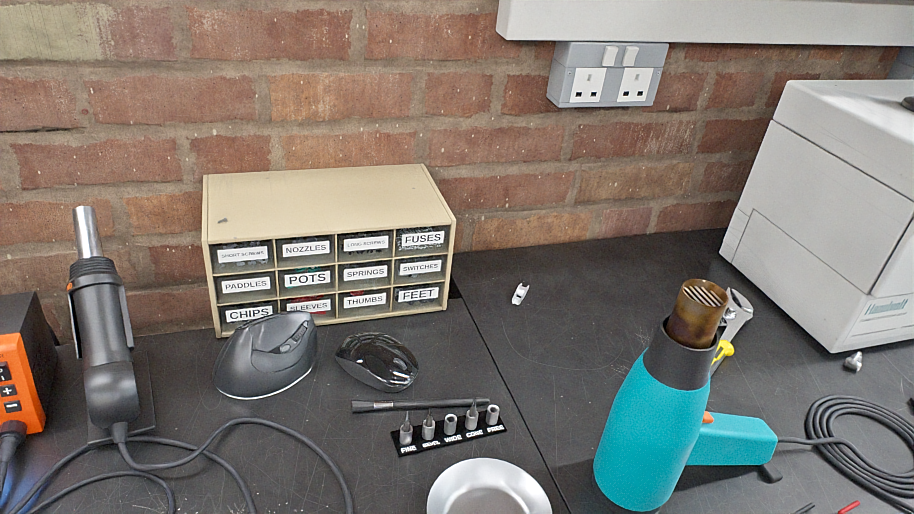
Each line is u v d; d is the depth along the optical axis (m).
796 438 0.678
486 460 0.605
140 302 0.861
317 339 0.725
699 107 0.964
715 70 0.933
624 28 0.804
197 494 0.578
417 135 0.847
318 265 0.734
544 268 0.937
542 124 0.896
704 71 0.928
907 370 0.824
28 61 0.661
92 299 0.609
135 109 0.719
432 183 0.825
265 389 0.674
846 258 0.791
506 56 0.820
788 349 0.836
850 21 0.907
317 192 0.777
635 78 0.857
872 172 0.747
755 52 0.937
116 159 0.745
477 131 0.869
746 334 0.854
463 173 0.902
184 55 0.704
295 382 0.701
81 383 0.672
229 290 0.713
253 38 0.715
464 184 0.911
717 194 1.081
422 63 0.792
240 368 0.663
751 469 0.665
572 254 0.977
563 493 0.618
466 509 0.581
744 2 0.836
